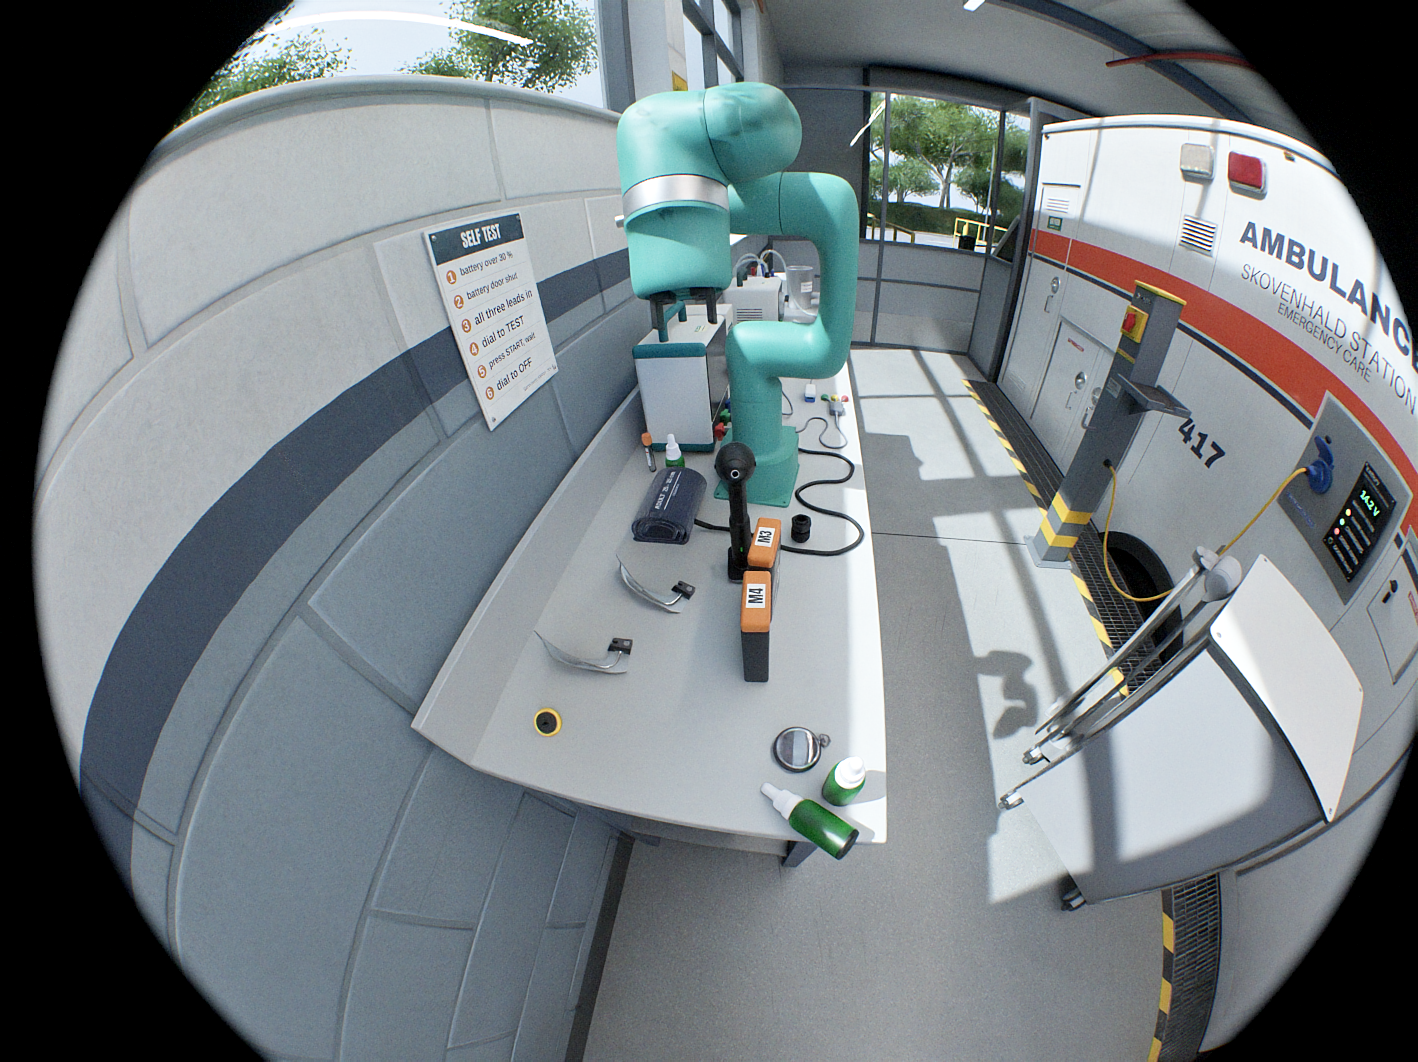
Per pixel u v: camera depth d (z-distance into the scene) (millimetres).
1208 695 439
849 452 813
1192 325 1035
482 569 472
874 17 2102
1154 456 1383
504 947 431
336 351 245
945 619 1522
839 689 466
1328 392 442
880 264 3149
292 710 220
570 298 589
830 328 500
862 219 5230
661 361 699
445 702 374
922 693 1316
